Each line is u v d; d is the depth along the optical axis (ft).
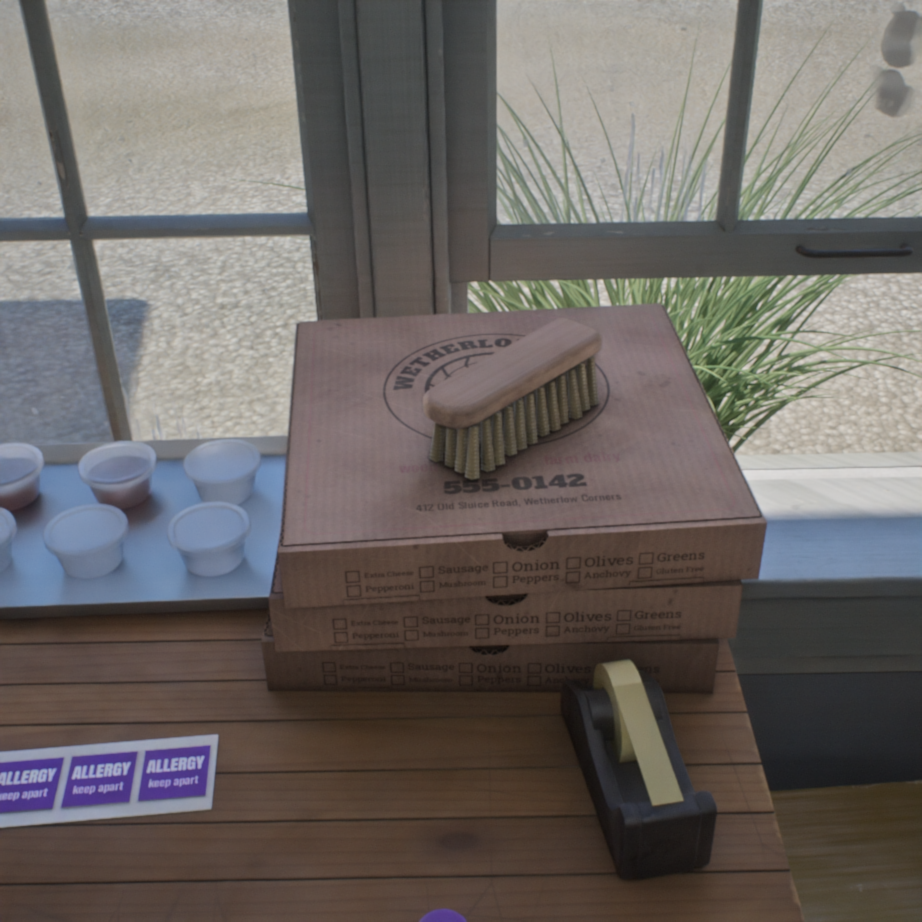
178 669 2.955
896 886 4.185
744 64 3.521
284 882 2.443
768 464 4.843
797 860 4.280
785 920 2.353
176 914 2.386
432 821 2.563
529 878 2.442
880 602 4.223
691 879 2.434
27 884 2.453
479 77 3.525
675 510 2.661
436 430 2.790
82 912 2.393
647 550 2.641
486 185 3.708
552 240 3.812
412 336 3.342
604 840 2.516
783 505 4.542
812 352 5.885
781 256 3.849
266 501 3.513
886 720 4.624
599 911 2.376
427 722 2.797
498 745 2.736
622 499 2.698
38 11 3.437
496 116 3.635
